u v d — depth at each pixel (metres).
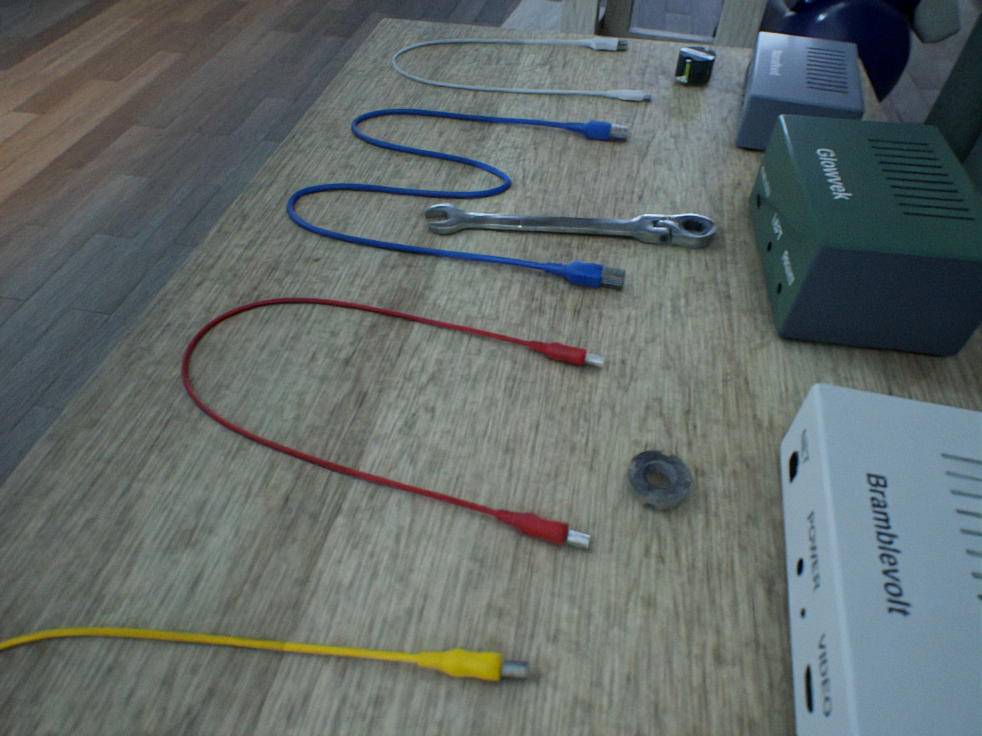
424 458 0.302
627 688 0.236
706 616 0.253
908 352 0.350
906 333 0.337
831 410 0.262
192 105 1.434
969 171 0.918
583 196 0.449
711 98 0.548
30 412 0.856
